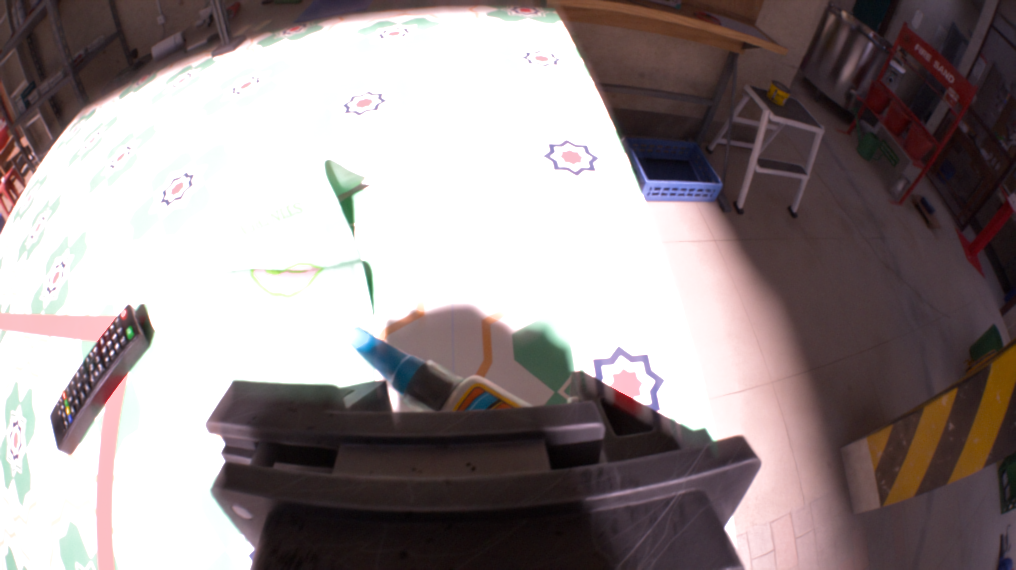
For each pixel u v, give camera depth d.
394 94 0.420
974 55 1.389
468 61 0.477
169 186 0.321
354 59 0.476
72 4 0.501
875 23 2.766
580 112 0.423
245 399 0.072
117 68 0.956
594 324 0.275
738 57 1.511
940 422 0.619
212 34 0.775
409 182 0.338
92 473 0.146
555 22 0.593
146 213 0.297
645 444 0.098
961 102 1.218
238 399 0.072
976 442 0.454
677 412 0.243
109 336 0.197
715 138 1.831
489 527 0.055
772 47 1.097
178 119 0.399
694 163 1.792
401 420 0.072
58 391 0.168
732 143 1.853
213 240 0.286
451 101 0.416
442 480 0.060
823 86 2.566
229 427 0.064
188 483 0.174
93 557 0.103
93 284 0.239
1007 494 0.679
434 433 0.070
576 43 1.473
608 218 0.333
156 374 0.210
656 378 0.256
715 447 0.064
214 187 0.322
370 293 0.273
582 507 0.057
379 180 0.337
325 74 0.450
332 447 0.068
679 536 0.051
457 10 0.602
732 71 1.471
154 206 0.303
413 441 0.069
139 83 0.500
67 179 0.327
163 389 0.206
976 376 0.506
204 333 0.237
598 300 0.287
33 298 0.205
